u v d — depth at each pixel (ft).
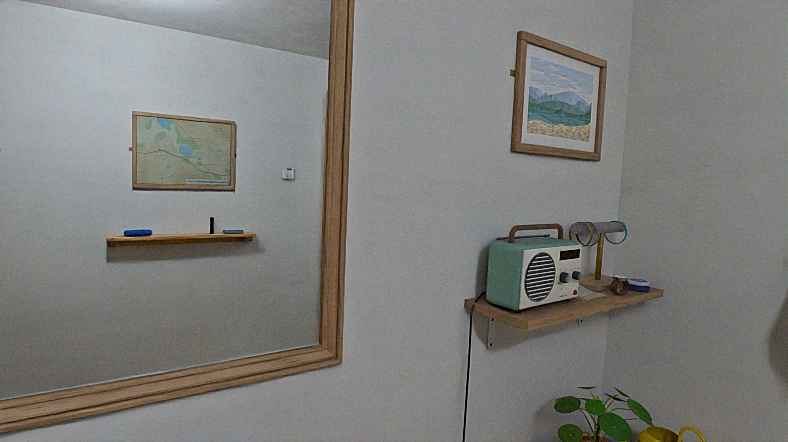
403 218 3.004
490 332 3.592
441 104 3.098
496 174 3.476
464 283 3.389
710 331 3.846
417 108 2.984
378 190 2.870
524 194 3.688
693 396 3.960
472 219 3.373
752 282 3.581
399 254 3.014
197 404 2.347
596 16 4.042
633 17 4.389
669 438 4.024
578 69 3.917
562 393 4.300
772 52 3.438
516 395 3.889
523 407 3.965
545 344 4.058
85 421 2.055
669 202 4.136
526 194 3.703
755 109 3.547
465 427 3.376
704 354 3.886
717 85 3.778
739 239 3.658
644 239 4.338
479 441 3.669
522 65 3.445
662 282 4.195
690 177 3.978
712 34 3.799
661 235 4.201
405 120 2.938
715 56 3.784
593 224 3.856
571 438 3.359
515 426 3.926
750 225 3.591
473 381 3.554
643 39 4.311
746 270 3.616
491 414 3.722
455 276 3.329
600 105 4.107
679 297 4.066
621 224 4.153
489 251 3.213
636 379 4.408
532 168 3.716
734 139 3.679
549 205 3.893
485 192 3.425
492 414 3.729
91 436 2.074
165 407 2.256
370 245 2.875
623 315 4.524
